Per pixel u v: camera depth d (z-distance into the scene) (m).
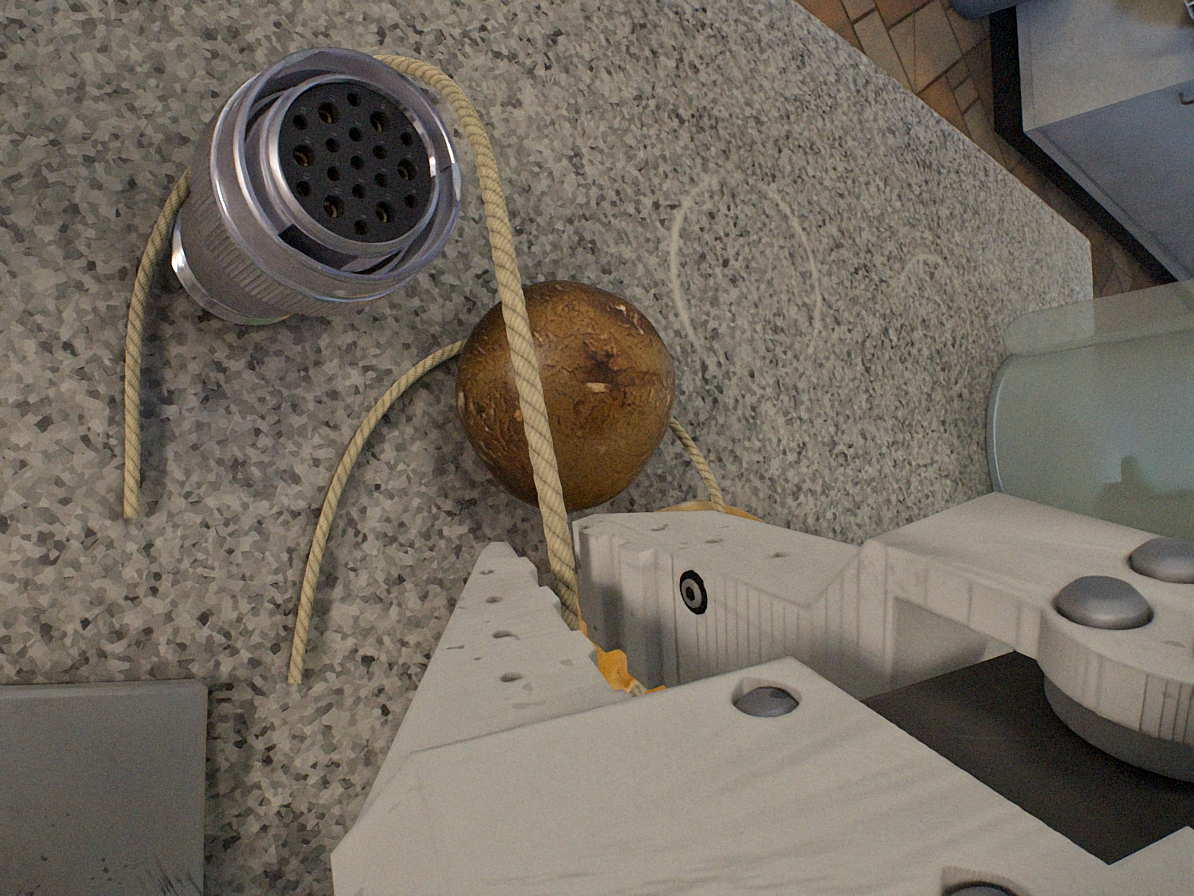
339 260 0.157
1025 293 0.468
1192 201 2.523
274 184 0.144
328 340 0.216
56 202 0.178
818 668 0.080
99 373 0.182
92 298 0.182
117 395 0.184
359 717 0.212
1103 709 0.050
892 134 0.393
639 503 0.276
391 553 0.222
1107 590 0.055
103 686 0.169
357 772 0.211
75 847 0.161
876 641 0.072
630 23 0.292
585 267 0.270
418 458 0.229
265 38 0.211
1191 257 2.936
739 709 0.055
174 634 0.187
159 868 0.170
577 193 0.270
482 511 0.240
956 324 0.414
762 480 0.314
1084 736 0.053
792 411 0.328
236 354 0.201
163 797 0.172
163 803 0.172
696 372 0.297
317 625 0.208
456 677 0.077
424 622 0.226
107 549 0.180
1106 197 2.573
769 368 0.321
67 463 0.176
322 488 0.212
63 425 0.176
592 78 0.279
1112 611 0.053
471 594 0.098
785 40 0.347
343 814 0.207
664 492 0.283
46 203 0.177
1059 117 2.209
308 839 0.201
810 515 0.330
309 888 0.200
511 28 0.260
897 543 0.069
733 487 0.304
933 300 0.402
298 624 0.201
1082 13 2.196
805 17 0.358
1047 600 0.057
